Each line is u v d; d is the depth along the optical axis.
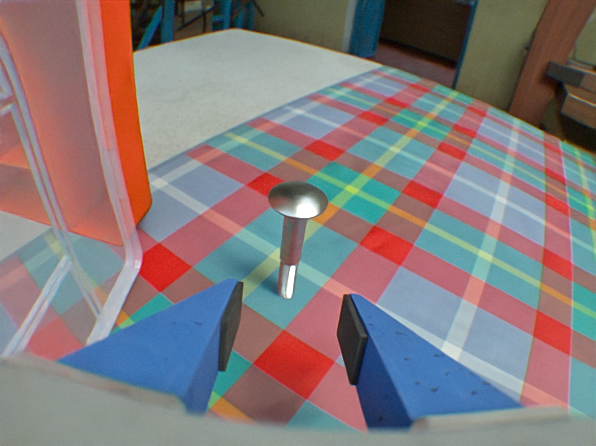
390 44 4.640
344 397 0.148
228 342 0.090
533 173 0.342
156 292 0.179
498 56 2.445
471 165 0.328
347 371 0.095
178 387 0.053
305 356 0.162
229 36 0.632
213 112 0.350
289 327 0.174
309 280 0.198
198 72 0.446
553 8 0.588
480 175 0.316
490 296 0.201
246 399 0.142
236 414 0.136
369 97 0.430
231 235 0.218
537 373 0.159
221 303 0.094
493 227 0.255
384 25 4.508
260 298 0.185
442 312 0.189
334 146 0.318
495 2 2.223
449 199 0.276
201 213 0.230
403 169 0.302
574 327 0.184
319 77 0.471
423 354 0.077
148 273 0.188
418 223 0.248
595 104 0.521
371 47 3.721
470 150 0.355
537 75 0.677
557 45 0.617
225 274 0.195
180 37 2.531
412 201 0.267
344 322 0.110
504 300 0.199
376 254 0.219
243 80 0.432
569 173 0.365
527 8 2.112
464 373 0.068
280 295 0.186
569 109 0.552
